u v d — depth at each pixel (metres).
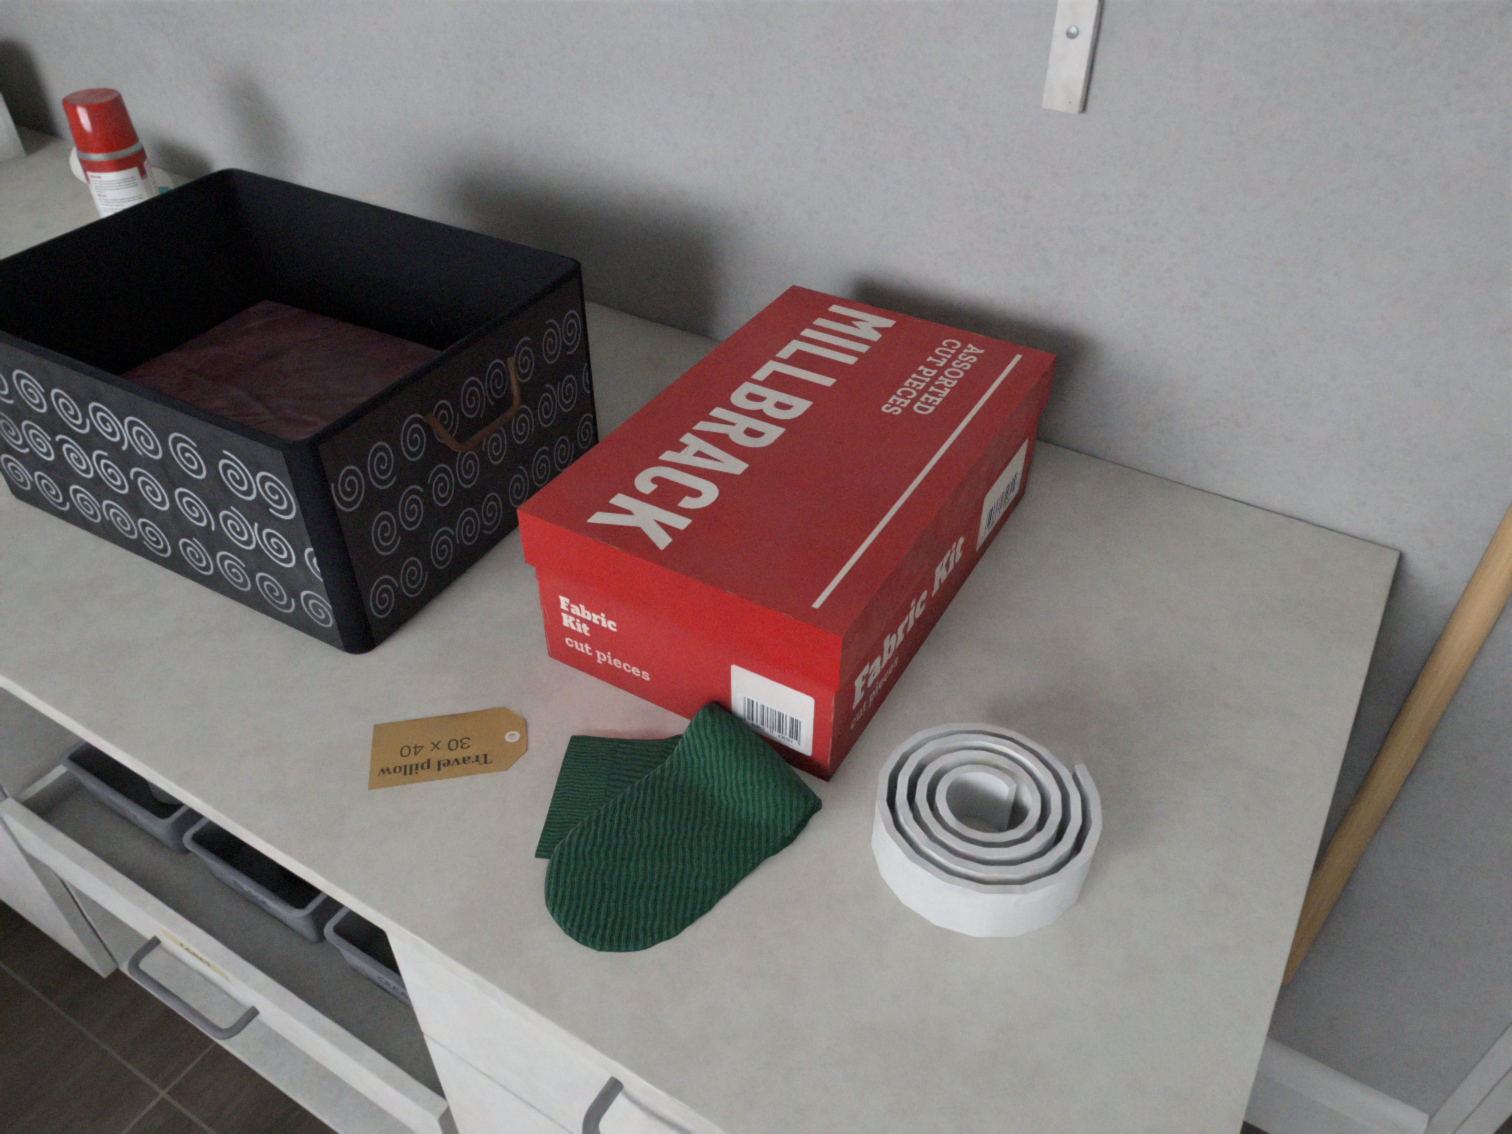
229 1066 1.305
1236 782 0.661
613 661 0.703
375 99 1.117
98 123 1.044
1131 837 0.632
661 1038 0.542
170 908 0.995
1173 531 0.841
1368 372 0.769
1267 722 0.697
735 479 0.683
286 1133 1.249
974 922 0.576
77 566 0.804
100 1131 1.249
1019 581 0.797
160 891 1.048
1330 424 0.802
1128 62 0.741
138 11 1.230
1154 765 0.671
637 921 0.585
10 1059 1.310
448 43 1.030
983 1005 0.555
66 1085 1.288
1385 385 0.768
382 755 0.673
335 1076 1.200
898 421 0.732
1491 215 0.682
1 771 1.085
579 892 0.598
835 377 0.774
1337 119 0.697
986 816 0.637
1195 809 0.646
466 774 0.662
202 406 0.803
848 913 0.594
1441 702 0.824
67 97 1.049
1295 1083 1.190
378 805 0.646
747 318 1.024
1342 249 0.735
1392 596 0.849
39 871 1.164
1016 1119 0.514
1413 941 1.020
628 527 0.647
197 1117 1.261
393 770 0.664
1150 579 0.799
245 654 0.738
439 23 1.022
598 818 0.630
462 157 1.099
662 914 0.588
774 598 0.602
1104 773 0.666
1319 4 0.669
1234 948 0.580
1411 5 0.646
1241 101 0.719
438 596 0.782
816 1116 0.514
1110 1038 0.543
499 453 0.787
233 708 0.702
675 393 0.757
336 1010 0.960
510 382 0.764
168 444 0.693
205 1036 1.332
